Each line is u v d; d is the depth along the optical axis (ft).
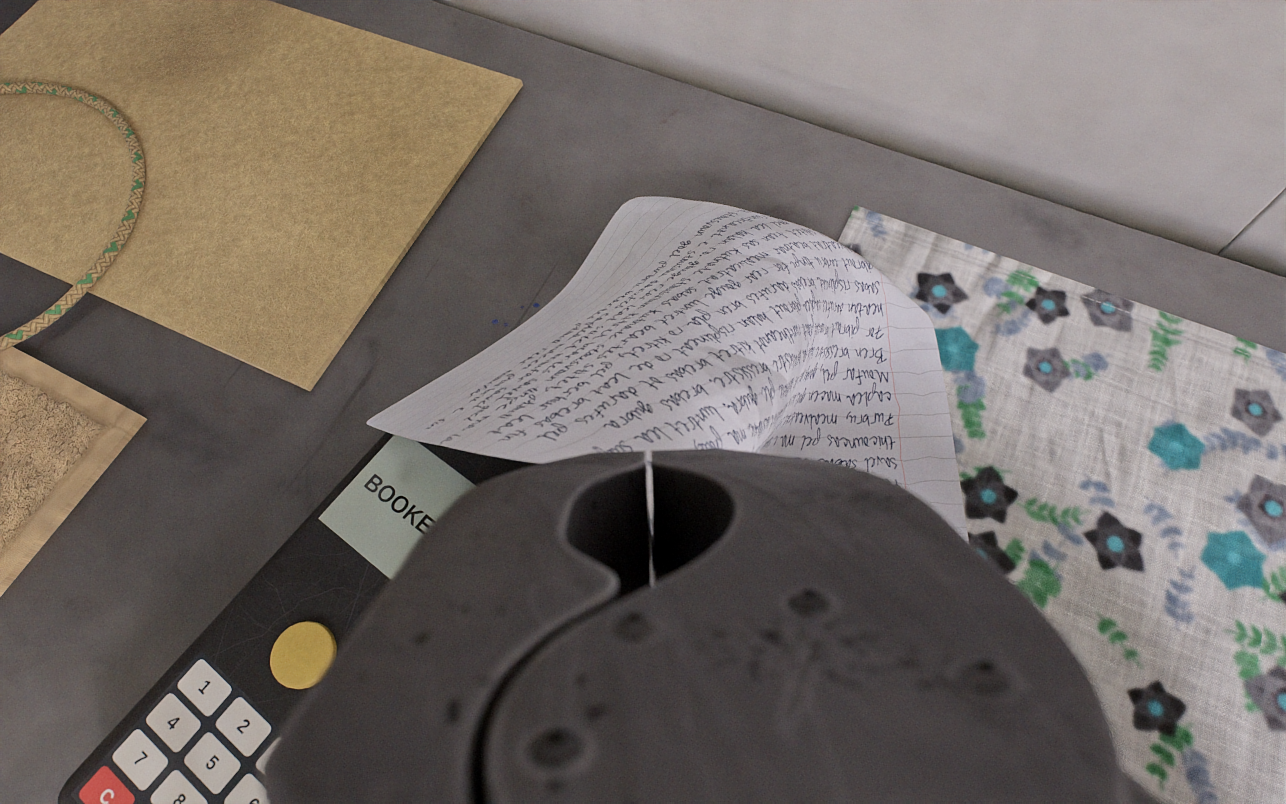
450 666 0.205
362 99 1.247
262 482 0.985
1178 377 0.977
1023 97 1.215
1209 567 0.877
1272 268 1.266
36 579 0.946
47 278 1.141
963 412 0.972
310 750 0.174
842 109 1.399
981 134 1.308
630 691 0.191
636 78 1.252
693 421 0.652
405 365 1.047
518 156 1.194
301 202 1.162
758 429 0.705
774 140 1.182
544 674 0.199
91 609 0.927
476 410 0.744
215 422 1.025
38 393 1.042
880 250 1.081
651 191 1.152
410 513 0.852
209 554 0.948
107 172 1.208
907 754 0.166
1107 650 0.845
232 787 0.744
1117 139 1.202
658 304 0.819
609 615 0.228
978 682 0.187
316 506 0.968
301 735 0.179
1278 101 1.048
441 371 1.040
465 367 0.955
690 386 0.686
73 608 0.928
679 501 0.395
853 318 0.979
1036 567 0.887
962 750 0.166
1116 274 1.051
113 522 0.972
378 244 1.121
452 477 0.868
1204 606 0.859
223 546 0.952
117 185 1.195
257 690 0.782
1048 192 1.344
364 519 0.852
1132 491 0.918
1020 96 1.216
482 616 0.230
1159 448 0.939
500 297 1.086
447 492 0.860
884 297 0.999
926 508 0.299
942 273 1.060
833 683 0.191
